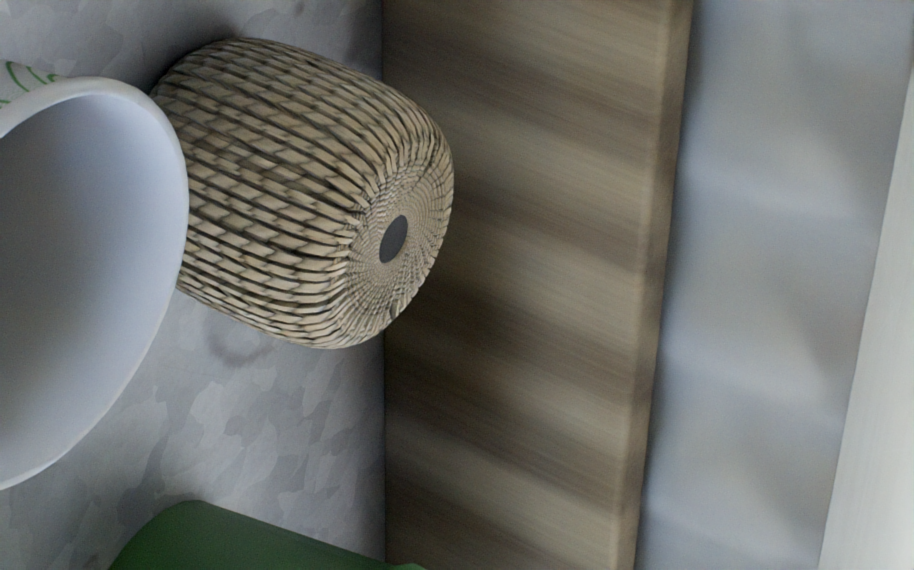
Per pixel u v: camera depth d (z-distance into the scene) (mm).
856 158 621
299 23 618
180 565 639
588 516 727
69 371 411
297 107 547
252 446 693
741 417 726
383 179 546
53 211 417
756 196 657
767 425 721
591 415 697
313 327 555
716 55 640
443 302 710
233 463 687
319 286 544
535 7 614
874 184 619
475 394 727
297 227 538
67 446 400
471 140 660
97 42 541
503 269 684
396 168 550
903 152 599
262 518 718
